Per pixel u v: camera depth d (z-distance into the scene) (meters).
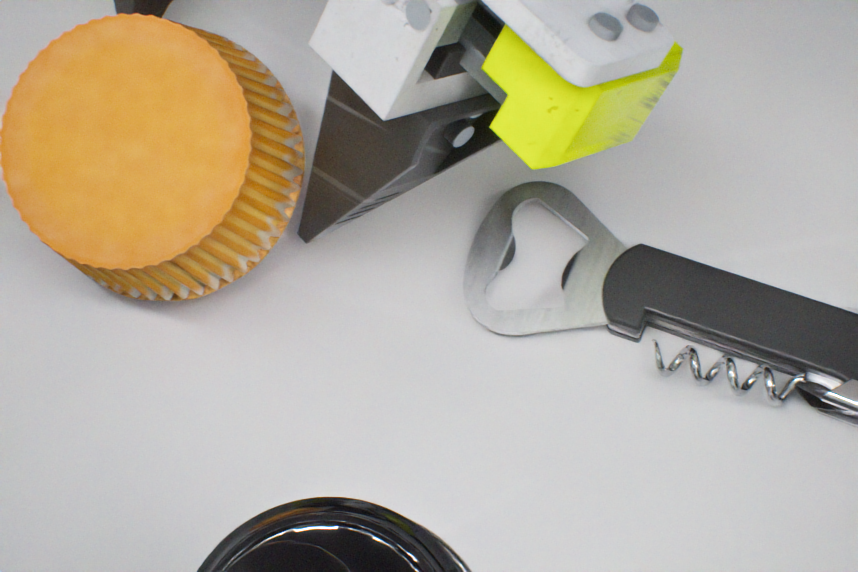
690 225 0.388
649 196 0.391
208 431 0.384
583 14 0.296
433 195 0.396
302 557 0.246
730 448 0.371
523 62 0.301
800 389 0.365
